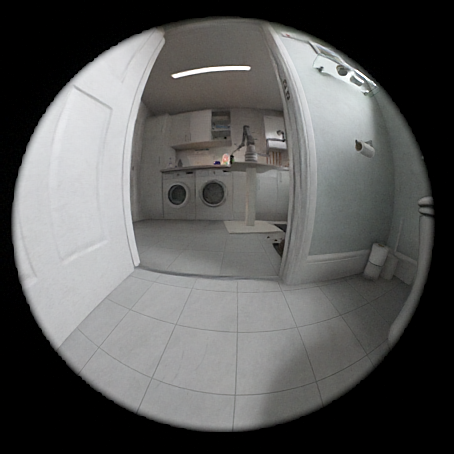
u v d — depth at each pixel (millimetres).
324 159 391
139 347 206
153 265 683
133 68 237
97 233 360
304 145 381
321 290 434
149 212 2224
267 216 2026
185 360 202
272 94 1484
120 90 265
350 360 99
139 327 277
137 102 440
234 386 135
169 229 1517
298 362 169
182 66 856
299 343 228
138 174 1981
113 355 145
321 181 415
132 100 405
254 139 2176
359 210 414
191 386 129
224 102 1882
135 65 232
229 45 529
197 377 157
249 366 189
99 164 337
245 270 670
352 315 246
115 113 314
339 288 411
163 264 706
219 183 1880
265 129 1878
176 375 153
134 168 1835
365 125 290
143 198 2112
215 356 223
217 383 144
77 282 229
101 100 205
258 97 1642
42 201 118
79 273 248
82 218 285
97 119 239
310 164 393
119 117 348
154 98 1470
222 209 2011
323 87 281
